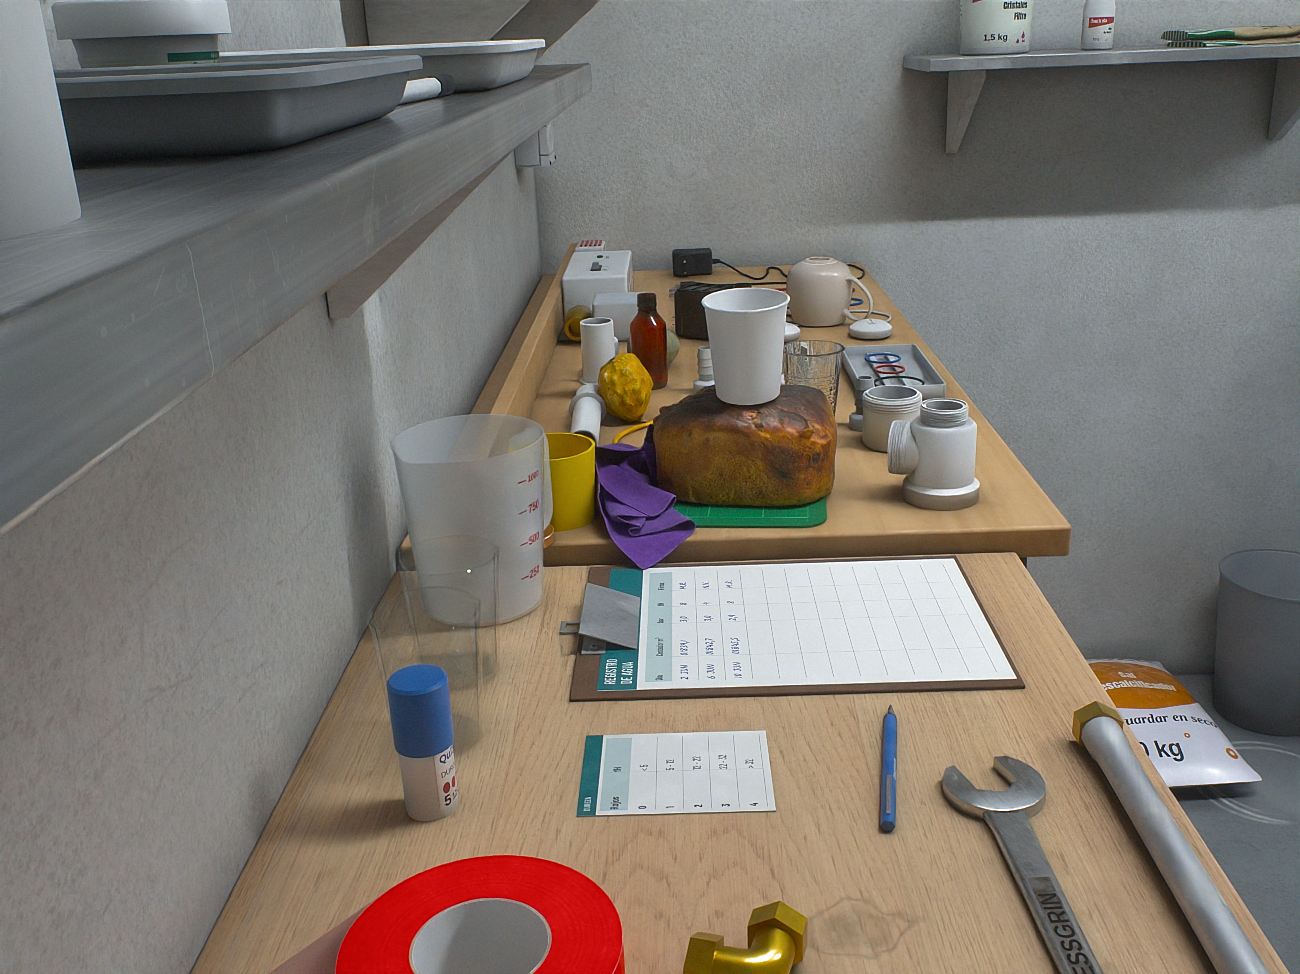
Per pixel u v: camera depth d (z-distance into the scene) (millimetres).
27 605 491
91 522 546
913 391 1299
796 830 723
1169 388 2400
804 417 1131
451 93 521
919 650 915
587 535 1106
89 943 532
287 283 201
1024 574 1041
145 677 594
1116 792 727
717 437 1128
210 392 687
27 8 170
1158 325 2357
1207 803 2186
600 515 1151
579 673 904
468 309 1523
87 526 542
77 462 130
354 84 326
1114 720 778
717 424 1124
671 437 1143
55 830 507
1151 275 2324
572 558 1099
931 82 2208
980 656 903
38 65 172
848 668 894
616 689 879
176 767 626
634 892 677
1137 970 607
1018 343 2372
